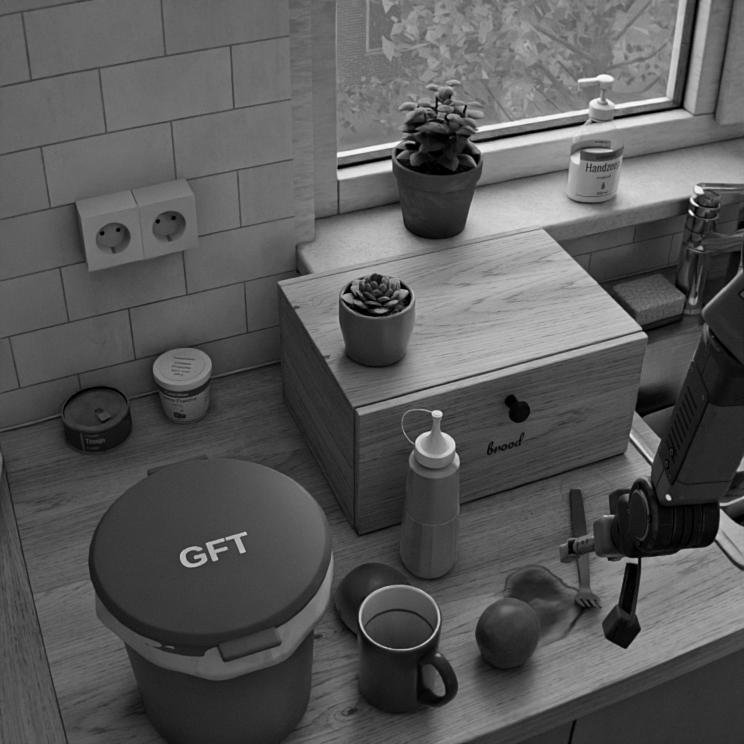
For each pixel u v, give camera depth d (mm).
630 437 1356
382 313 1141
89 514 1250
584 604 1152
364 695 1053
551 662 1093
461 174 1342
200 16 1170
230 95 1237
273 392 1425
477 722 1038
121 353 1371
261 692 945
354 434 1155
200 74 1208
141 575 906
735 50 1532
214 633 865
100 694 1057
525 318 1257
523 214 1461
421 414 1158
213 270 1358
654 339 1519
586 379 1231
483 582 1177
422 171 1374
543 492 1285
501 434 1225
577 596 1152
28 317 1290
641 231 1609
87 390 1368
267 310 1423
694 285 1536
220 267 1359
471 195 1388
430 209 1373
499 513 1258
